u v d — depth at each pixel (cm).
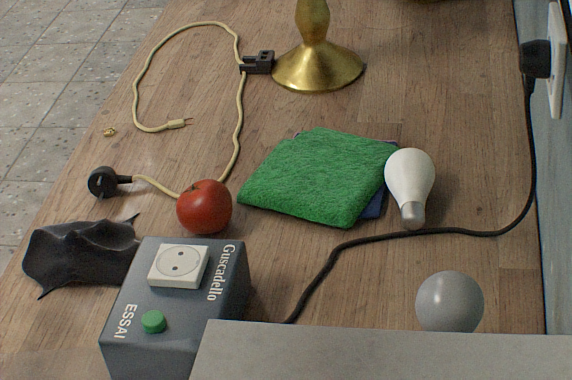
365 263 88.3
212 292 78.4
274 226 94.5
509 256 86.9
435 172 99.6
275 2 140.7
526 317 79.7
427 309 67.0
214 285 79.1
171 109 116.4
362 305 83.5
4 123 286.3
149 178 101.9
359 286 85.7
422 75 117.5
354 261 88.7
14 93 302.8
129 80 124.2
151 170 105.3
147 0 355.5
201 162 105.6
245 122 111.9
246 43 129.8
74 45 328.7
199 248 81.7
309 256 90.0
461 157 101.4
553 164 79.6
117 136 112.3
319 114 111.8
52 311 86.5
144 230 96.0
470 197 95.3
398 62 120.9
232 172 103.3
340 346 32.2
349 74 117.2
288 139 104.3
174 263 80.2
